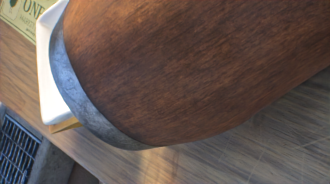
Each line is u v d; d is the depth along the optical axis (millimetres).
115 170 384
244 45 182
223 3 174
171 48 189
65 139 439
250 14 173
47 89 385
